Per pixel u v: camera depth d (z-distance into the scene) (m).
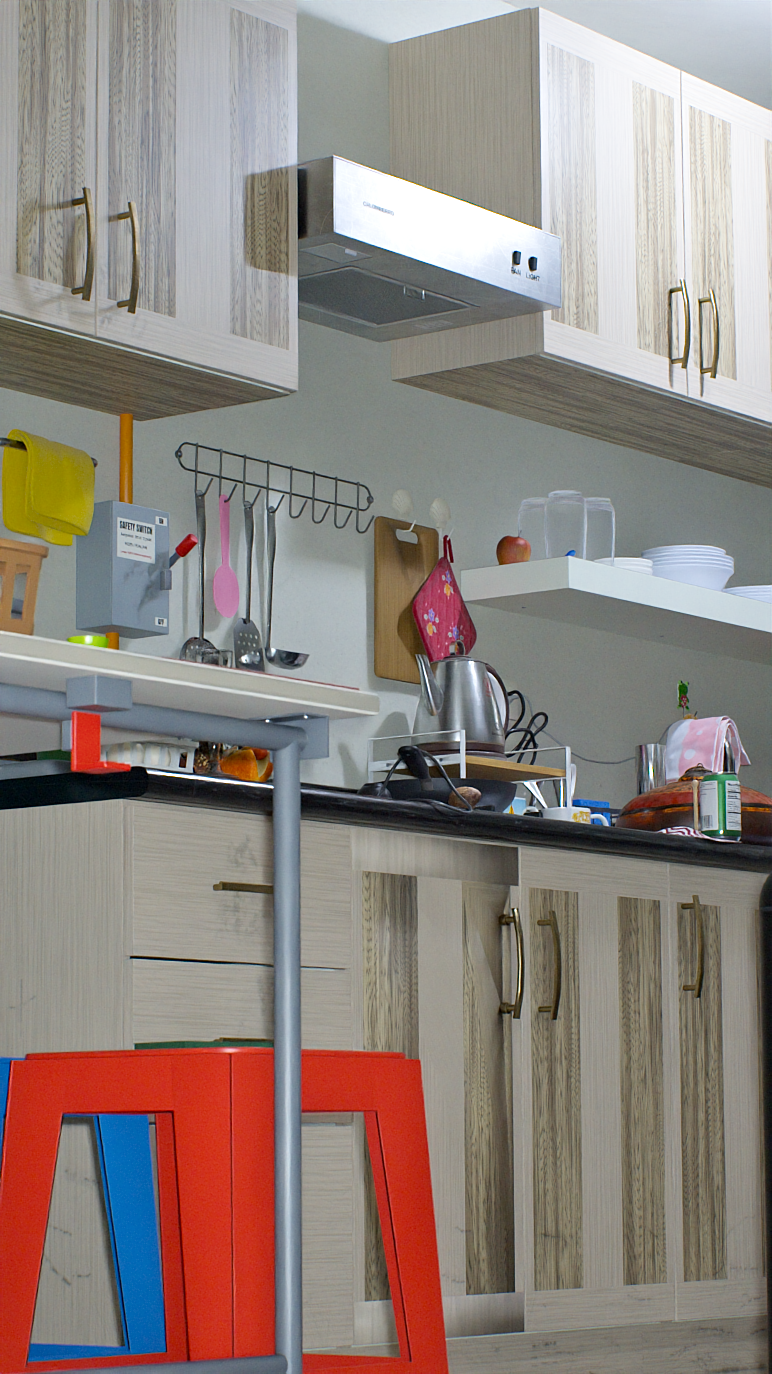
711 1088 5.378
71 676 2.500
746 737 6.649
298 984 2.699
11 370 4.956
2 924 4.476
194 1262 2.722
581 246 5.760
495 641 6.010
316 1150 4.587
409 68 5.882
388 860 4.770
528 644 6.089
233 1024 4.475
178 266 4.918
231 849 4.504
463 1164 4.845
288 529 5.576
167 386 5.067
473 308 5.584
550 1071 5.034
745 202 6.205
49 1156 2.837
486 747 5.657
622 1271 5.136
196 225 4.959
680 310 5.993
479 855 4.942
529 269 5.524
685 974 5.348
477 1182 4.867
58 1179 4.368
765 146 6.281
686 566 6.235
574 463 6.259
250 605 5.481
